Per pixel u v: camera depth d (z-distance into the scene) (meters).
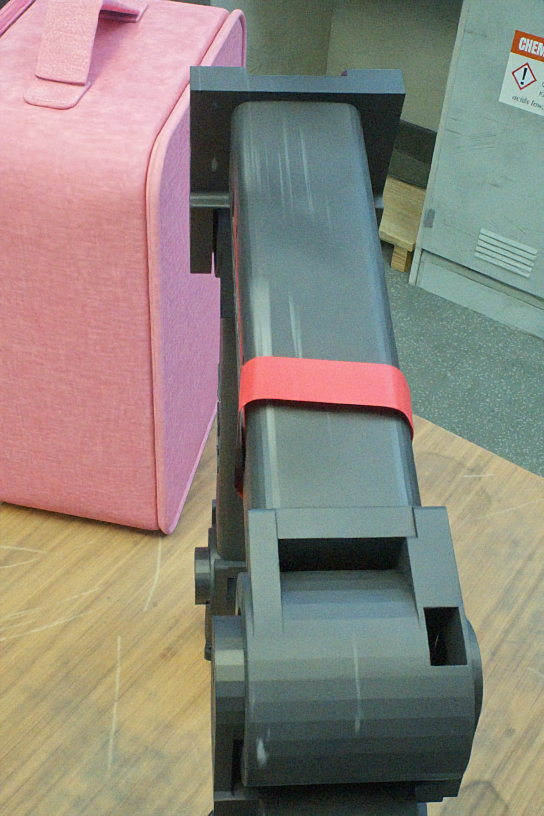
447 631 0.280
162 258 0.597
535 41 1.951
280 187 0.362
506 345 2.344
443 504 0.830
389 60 2.845
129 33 0.650
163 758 0.656
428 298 2.464
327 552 0.287
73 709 0.679
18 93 0.582
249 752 0.258
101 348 0.642
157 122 0.568
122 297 0.610
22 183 0.568
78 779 0.643
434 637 0.298
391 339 0.329
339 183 0.365
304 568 0.300
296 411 0.308
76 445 0.712
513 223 2.206
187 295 0.674
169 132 0.558
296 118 0.384
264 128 0.379
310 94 0.387
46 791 0.637
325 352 0.321
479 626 0.743
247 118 0.383
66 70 0.585
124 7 0.632
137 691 0.691
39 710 0.677
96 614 0.735
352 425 0.306
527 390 2.230
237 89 0.384
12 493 0.770
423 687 0.259
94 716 0.676
